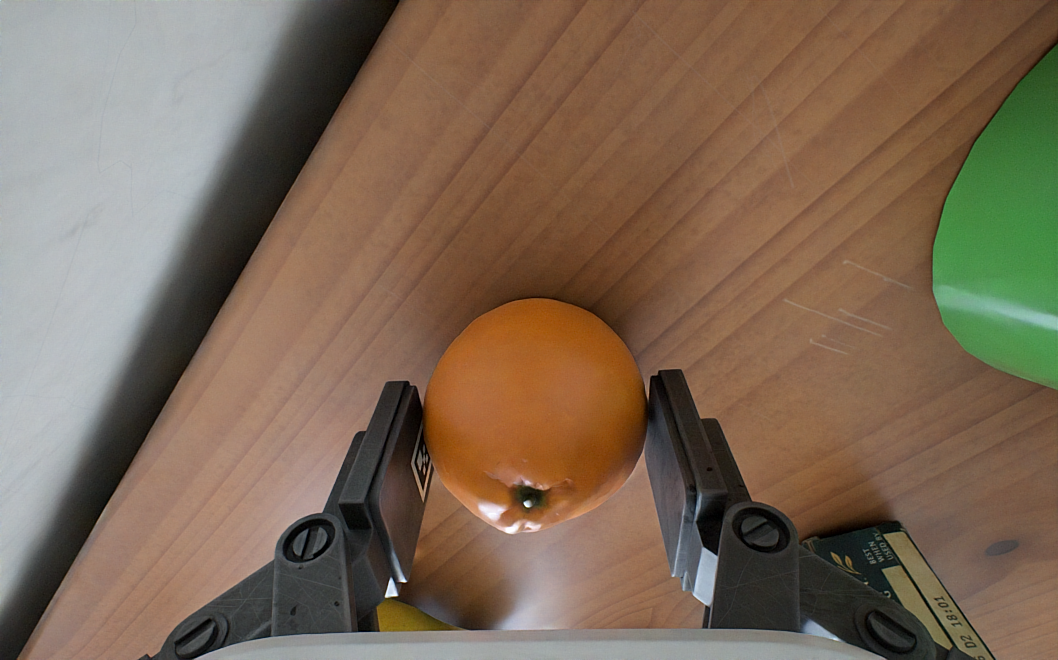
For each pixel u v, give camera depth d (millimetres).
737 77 110
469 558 208
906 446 164
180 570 223
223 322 151
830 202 123
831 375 151
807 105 112
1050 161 101
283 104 155
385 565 108
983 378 149
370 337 151
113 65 77
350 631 80
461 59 110
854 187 121
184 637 85
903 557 169
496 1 104
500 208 128
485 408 108
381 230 132
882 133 114
